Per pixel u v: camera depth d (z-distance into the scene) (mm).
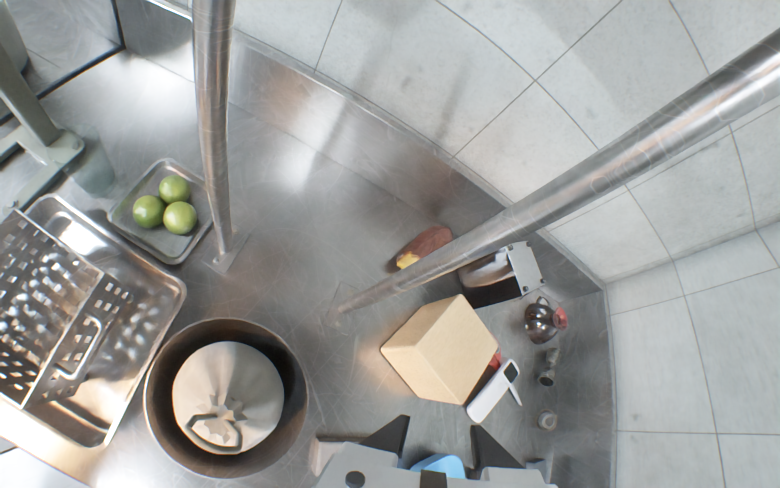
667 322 414
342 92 412
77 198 275
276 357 321
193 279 327
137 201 300
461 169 470
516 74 320
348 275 445
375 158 500
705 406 270
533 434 467
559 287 649
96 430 185
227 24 100
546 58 286
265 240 403
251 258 381
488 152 442
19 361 150
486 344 380
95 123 323
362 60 375
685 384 321
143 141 360
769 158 211
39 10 313
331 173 519
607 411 420
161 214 320
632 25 206
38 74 283
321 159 523
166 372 238
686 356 345
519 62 305
